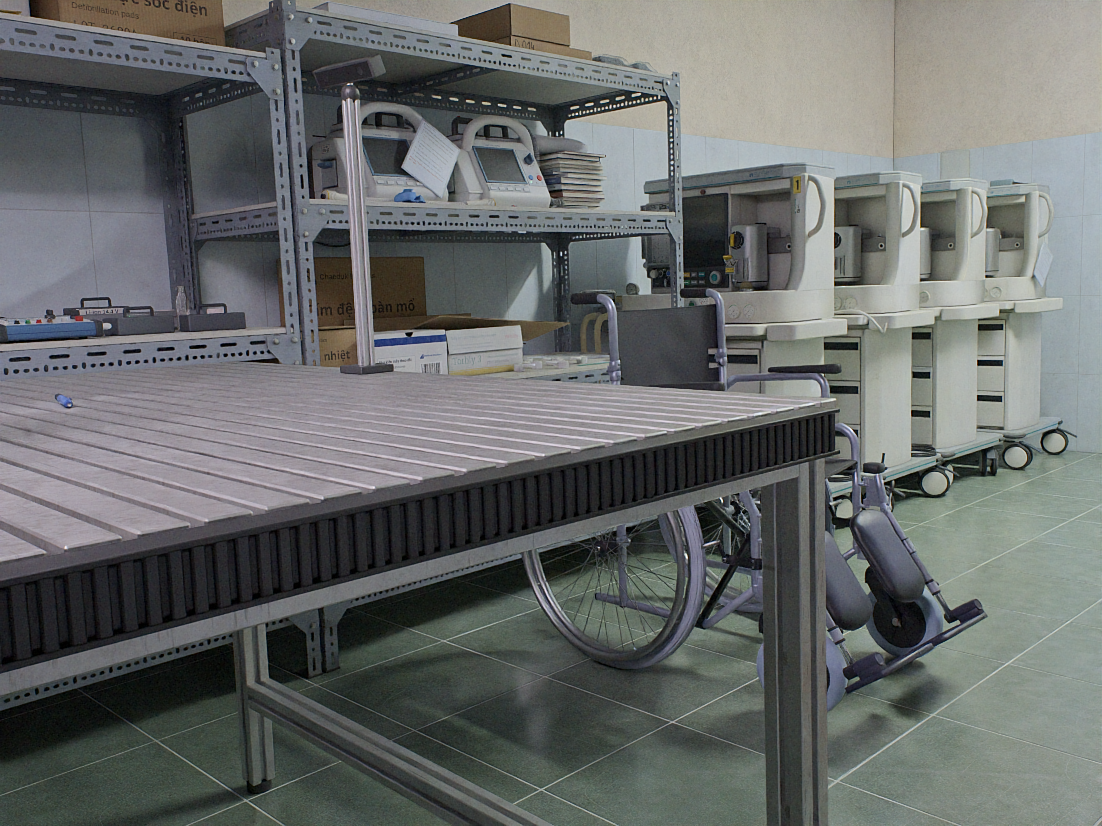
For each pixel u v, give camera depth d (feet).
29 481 2.372
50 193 8.890
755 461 2.914
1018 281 16.014
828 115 17.588
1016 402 16.168
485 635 9.345
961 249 14.742
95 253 9.176
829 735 7.086
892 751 6.825
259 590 1.880
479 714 7.631
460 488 2.176
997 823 5.918
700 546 7.665
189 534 1.822
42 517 1.969
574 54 10.589
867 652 8.601
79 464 2.590
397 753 5.431
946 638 7.475
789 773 3.471
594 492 2.466
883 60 18.773
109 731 7.615
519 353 10.453
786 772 3.521
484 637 9.293
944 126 18.520
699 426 2.903
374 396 3.984
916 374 14.862
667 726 7.310
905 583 7.867
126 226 9.352
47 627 1.627
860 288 13.009
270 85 7.906
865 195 13.422
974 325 15.092
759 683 8.022
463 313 11.508
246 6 10.050
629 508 2.753
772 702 3.488
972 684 7.879
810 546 3.421
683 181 12.696
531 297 12.940
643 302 12.746
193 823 6.241
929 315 13.354
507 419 3.149
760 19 16.034
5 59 7.709
